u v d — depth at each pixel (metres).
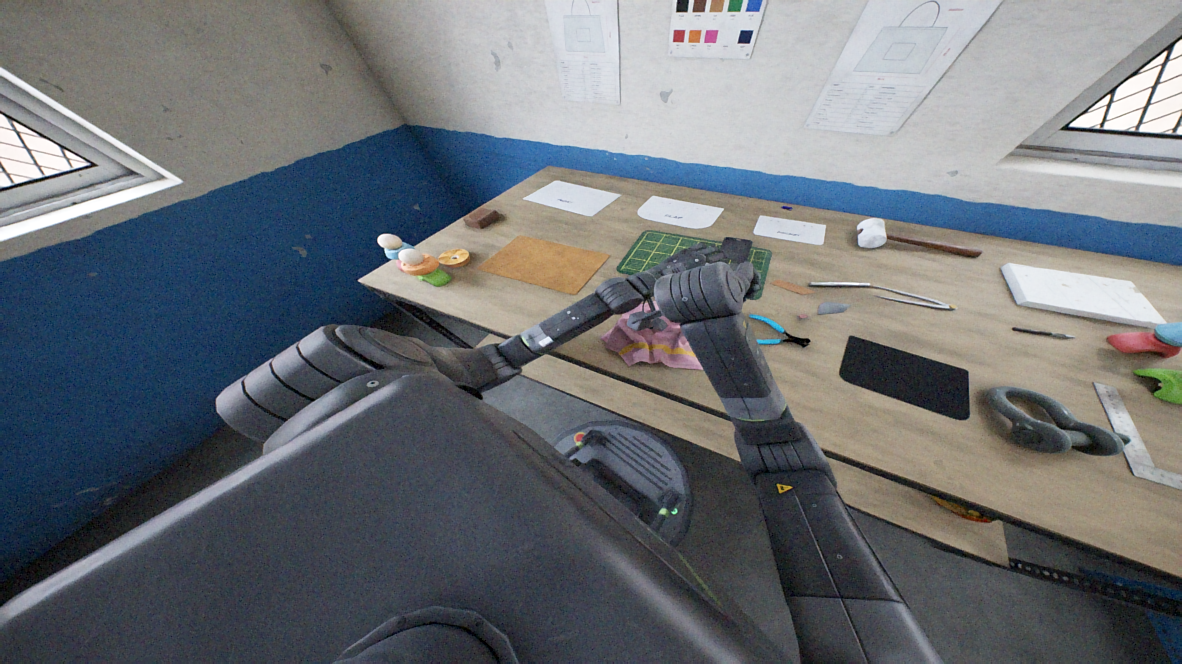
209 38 0.851
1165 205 0.657
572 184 1.072
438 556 0.107
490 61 0.958
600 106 0.948
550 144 1.151
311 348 0.197
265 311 1.239
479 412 0.159
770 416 0.327
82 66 0.726
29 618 0.096
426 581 0.102
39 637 0.093
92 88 0.747
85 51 0.721
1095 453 0.426
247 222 1.079
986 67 0.587
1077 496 0.416
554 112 1.027
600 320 0.545
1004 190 0.742
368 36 1.048
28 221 0.792
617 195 1.009
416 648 0.081
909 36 0.588
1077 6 0.496
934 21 0.562
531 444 0.177
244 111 0.962
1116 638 0.819
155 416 1.105
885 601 0.188
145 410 1.077
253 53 0.926
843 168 0.836
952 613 0.861
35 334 0.832
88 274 0.859
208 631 0.094
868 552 0.220
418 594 0.100
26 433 0.891
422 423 0.141
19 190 0.790
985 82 0.604
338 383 0.194
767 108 0.783
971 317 0.625
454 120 1.232
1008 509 0.409
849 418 0.497
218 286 1.091
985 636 0.830
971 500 0.417
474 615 0.096
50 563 1.009
